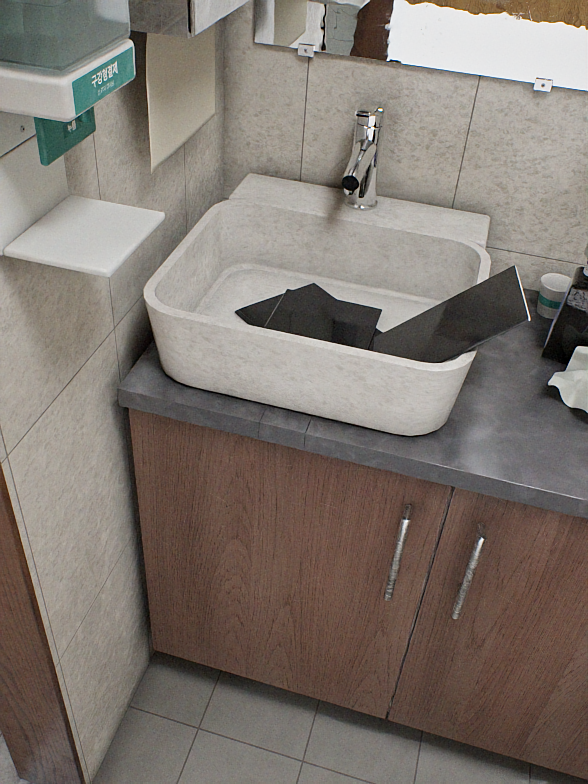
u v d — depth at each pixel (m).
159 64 0.845
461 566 1.021
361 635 1.183
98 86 0.615
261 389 0.950
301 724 1.406
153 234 1.035
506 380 1.042
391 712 1.296
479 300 0.948
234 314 1.098
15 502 0.829
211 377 0.961
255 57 1.131
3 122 0.646
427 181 1.174
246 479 1.035
